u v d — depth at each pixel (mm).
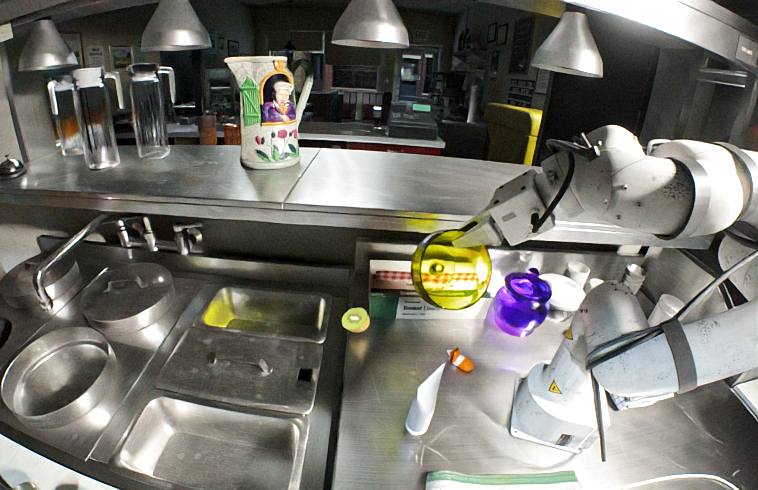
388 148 2612
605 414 380
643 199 232
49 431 380
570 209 317
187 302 745
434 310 679
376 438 436
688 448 356
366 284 796
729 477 288
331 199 565
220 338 652
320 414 517
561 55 517
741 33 344
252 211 552
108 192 549
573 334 384
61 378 540
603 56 948
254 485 459
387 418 469
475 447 420
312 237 846
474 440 431
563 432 390
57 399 520
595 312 333
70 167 702
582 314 367
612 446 393
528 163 1726
